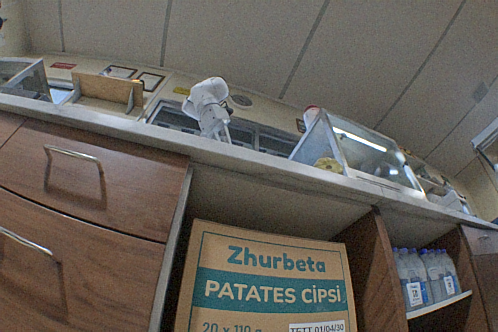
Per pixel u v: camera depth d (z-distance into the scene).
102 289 0.230
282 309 0.347
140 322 0.221
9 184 0.252
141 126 0.416
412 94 1.757
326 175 0.494
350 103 1.958
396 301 0.361
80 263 0.239
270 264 0.403
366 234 0.531
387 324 0.351
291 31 1.498
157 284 0.271
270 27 1.488
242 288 0.355
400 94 1.784
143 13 1.386
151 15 1.407
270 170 0.463
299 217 0.579
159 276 0.283
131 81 1.200
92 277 0.234
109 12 1.338
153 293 0.253
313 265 0.429
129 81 1.196
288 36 1.533
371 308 0.418
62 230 0.255
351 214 0.561
